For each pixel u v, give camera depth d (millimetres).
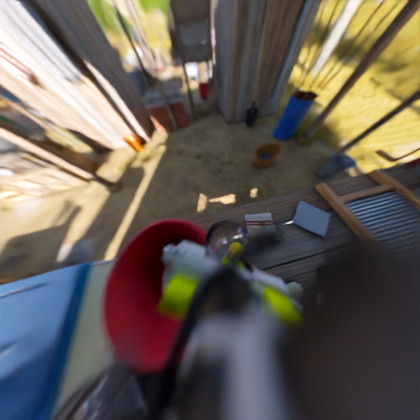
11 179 1342
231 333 55
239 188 1472
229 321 60
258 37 1308
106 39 1566
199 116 2473
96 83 1345
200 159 1806
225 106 2118
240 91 1748
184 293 98
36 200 1697
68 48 1102
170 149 2001
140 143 2146
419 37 3152
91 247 1265
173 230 387
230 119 2113
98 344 361
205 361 50
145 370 204
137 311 289
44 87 1278
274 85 1791
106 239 1299
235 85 1664
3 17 881
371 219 391
